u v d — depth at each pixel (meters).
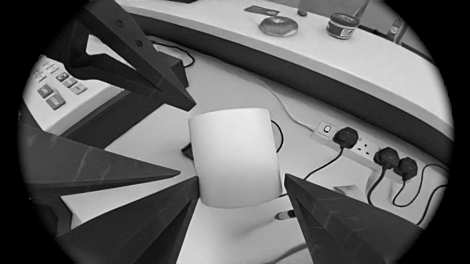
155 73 0.090
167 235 0.077
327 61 0.353
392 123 0.471
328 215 0.060
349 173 0.430
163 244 0.074
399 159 0.416
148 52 0.086
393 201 0.375
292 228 0.360
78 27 0.073
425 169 0.437
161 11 0.474
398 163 0.398
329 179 0.421
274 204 0.387
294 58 0.380
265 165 0.096
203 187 0.099
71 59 0.088
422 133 0.433
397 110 0.434
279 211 0.379
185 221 0.086
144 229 0.053
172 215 0.072
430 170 0.435
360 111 0.506
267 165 0.096
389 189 0.407
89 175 0.051
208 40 0.613
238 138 0.092
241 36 0.407
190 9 0.480
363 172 0.432
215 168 0.093
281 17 0.415
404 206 0.380
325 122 0.472
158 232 0.061
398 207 0.382
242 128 0.093
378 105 0.458
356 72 0.338
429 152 0.458
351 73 0.336
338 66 0.345
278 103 0.548
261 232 0.355
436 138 0.413
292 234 0.354
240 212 0.376
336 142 0.435
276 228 0.360
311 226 0.078
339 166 0.440
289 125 0.504
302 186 0.084
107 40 0.075
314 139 0.473
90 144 0.399
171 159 0.438
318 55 0.363
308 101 0.557
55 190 0.060
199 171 0.101
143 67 0.088
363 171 0.433
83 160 0.051
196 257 0.326
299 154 0.455
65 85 0.360
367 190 0.406
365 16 1.886
